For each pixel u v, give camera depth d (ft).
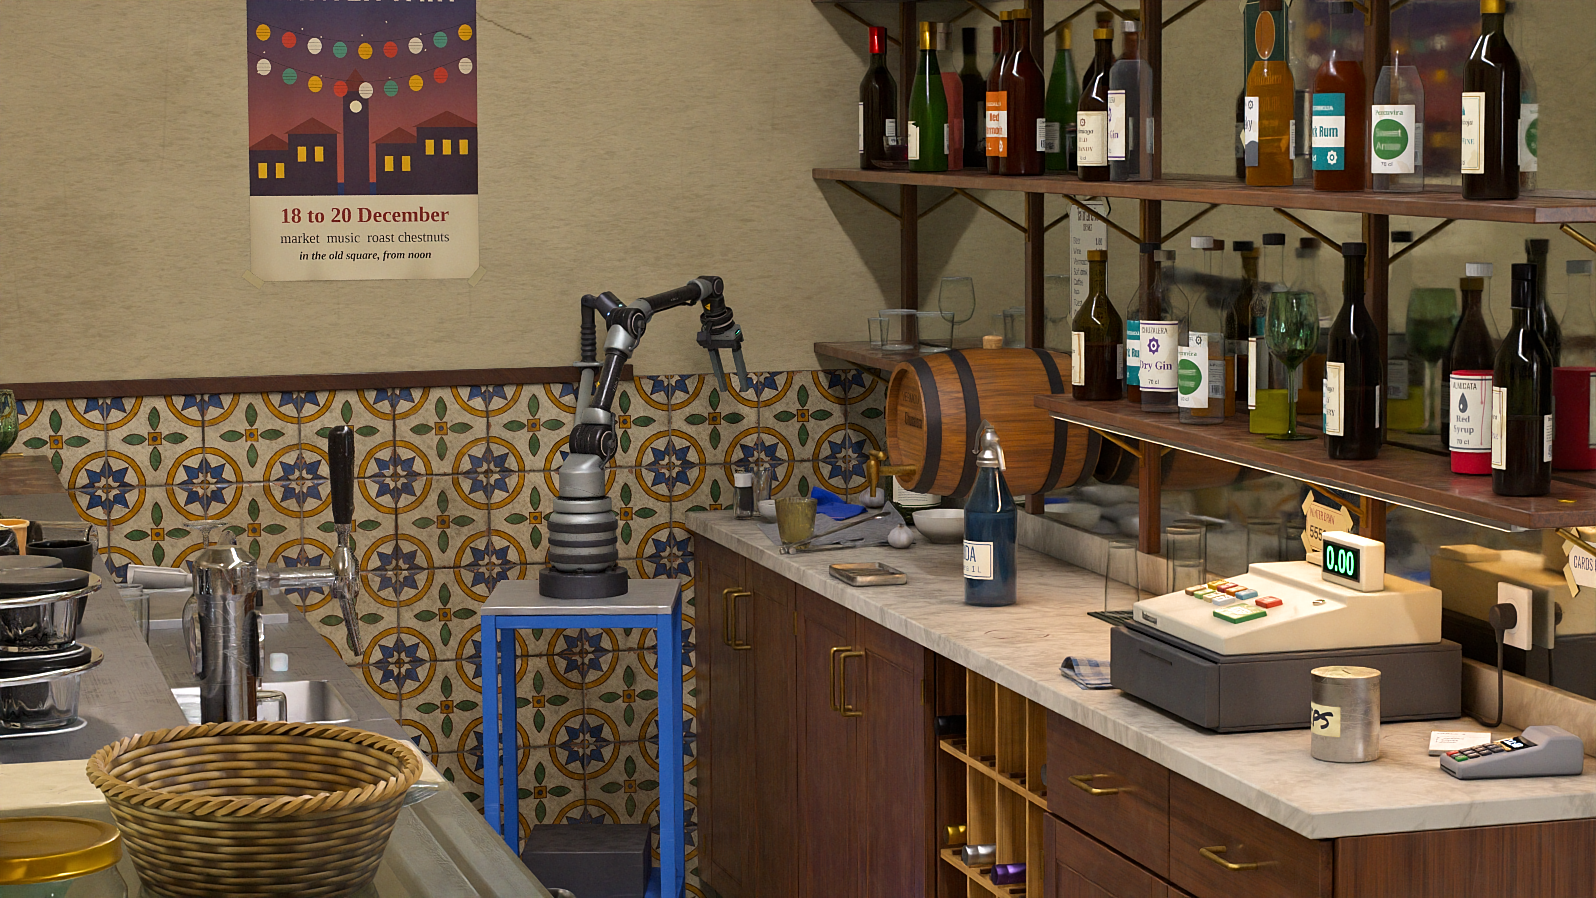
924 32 21.193
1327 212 16.602
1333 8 15.345
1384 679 14.909
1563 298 14.310
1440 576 15.542
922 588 19.306
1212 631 14.859
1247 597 15.362
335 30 22.126
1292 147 16.481
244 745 5.795
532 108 22.555
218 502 22.222
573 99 22.628
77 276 21.817
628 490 23.008
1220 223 17.926
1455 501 13.853
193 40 21.876
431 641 22.723
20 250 21.698
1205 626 14.982
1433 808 13.241
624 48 22.693
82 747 11.617
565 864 20.874
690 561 23.184
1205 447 16.450
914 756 18.321
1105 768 15.456
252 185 22.073
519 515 22.809
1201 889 14.372
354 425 22.428
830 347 22.866
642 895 20.887
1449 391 15.383
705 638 22.911
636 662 23.146
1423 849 13.246
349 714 15.440
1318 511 16.828
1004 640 17.391
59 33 21.632
